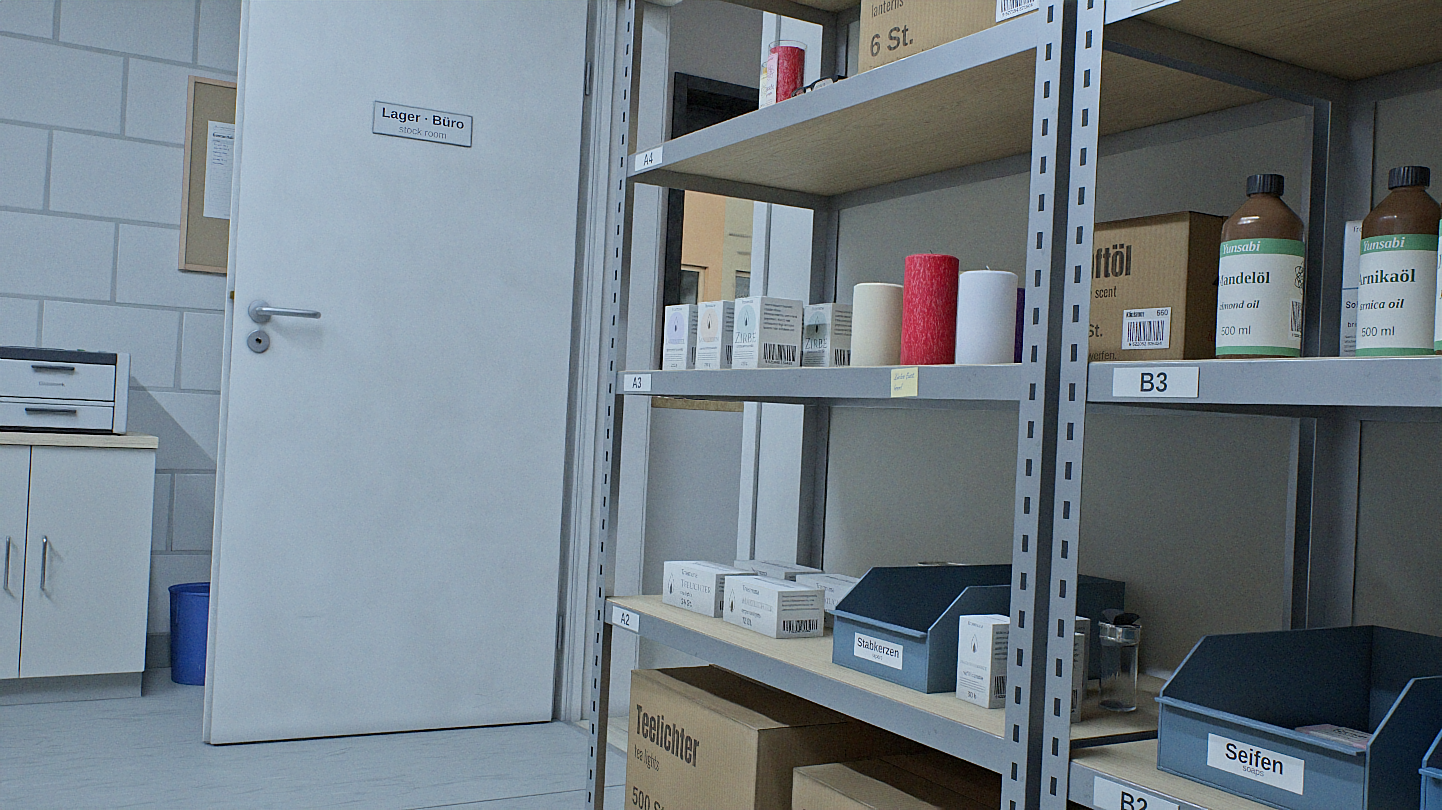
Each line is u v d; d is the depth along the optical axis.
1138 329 1.545
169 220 3.850
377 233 3.171
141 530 3.414
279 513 3.073
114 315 3.778
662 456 3.731
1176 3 1.283
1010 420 2.012
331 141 3.116
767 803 1.827
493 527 3.322
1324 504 1.519
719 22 4.817
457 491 3.276
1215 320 1.519
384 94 3.174
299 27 3.077
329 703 3.135
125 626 3.398
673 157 2.060
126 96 3.786
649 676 2.151
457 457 3.274
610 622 2.181
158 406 3.843
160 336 3.843
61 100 3.697
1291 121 1.601
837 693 1.604
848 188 2.369
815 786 1.723
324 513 3.122
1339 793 1.074
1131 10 1.238
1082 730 1.392
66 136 3.705
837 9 2.443
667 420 3.737
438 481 3.252
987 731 1.369
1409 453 1.449
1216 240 1.518
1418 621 1.431
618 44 3.483
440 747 3.112
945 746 1.423
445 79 3.245
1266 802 1.135
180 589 3.775
